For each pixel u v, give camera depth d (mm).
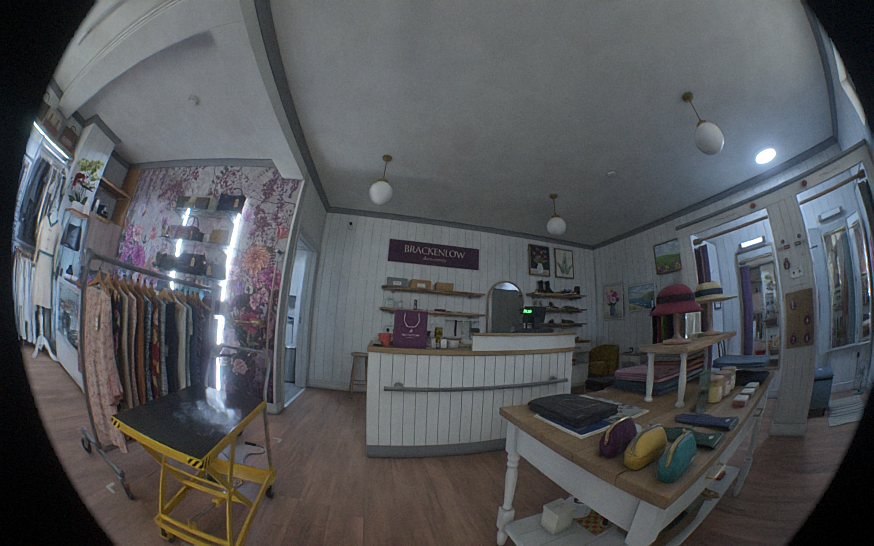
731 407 483
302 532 669
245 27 794
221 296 2104
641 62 1155
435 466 1602
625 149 2109
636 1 741
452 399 1915
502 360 2092
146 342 719
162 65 817
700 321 1819
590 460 478
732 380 632
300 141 2213
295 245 2610
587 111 1756
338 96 1741
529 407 949
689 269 2014
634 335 3811
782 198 940
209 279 2084
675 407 681
